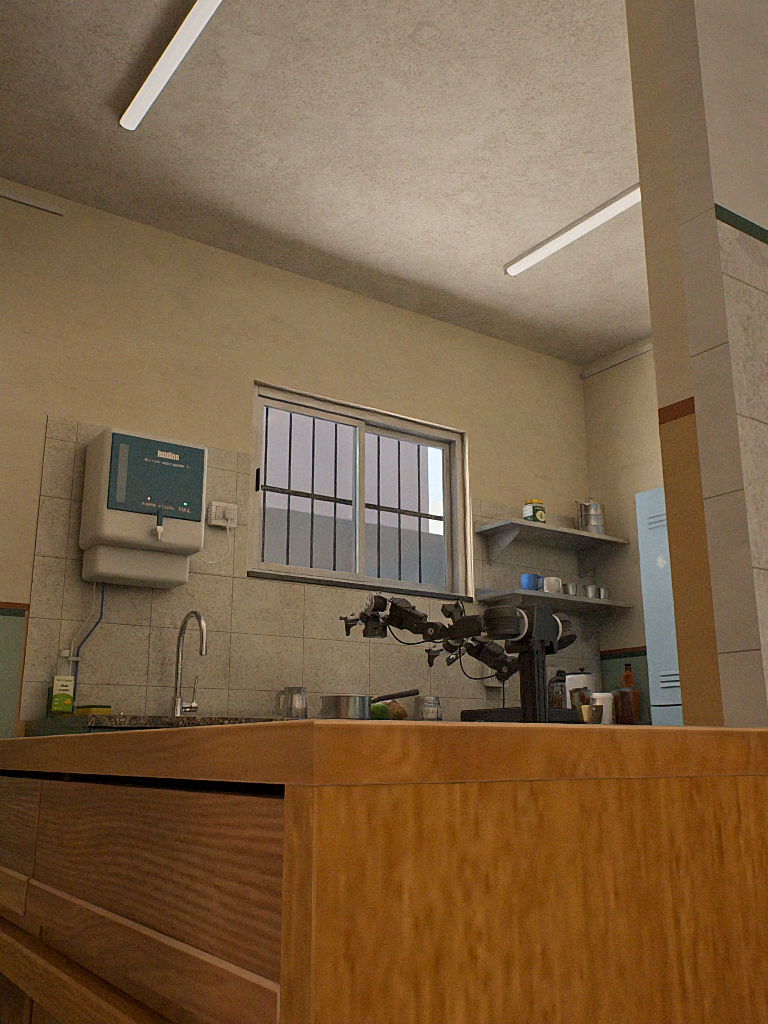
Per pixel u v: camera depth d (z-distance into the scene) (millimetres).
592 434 4659
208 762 462
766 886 517
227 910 438
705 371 1242
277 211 3410
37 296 3192
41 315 3186
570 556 4436
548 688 3863
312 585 3575
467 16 2511
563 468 4549
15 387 3083
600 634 4430
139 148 3053
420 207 3388
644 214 1372
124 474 2990
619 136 3002
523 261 3693
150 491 3031
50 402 3141
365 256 3721
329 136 2997
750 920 504
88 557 3023
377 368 4000
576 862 445
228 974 420
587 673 3840
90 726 2415
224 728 452
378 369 4002
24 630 2939
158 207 3383
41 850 710
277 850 406
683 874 483
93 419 3216
